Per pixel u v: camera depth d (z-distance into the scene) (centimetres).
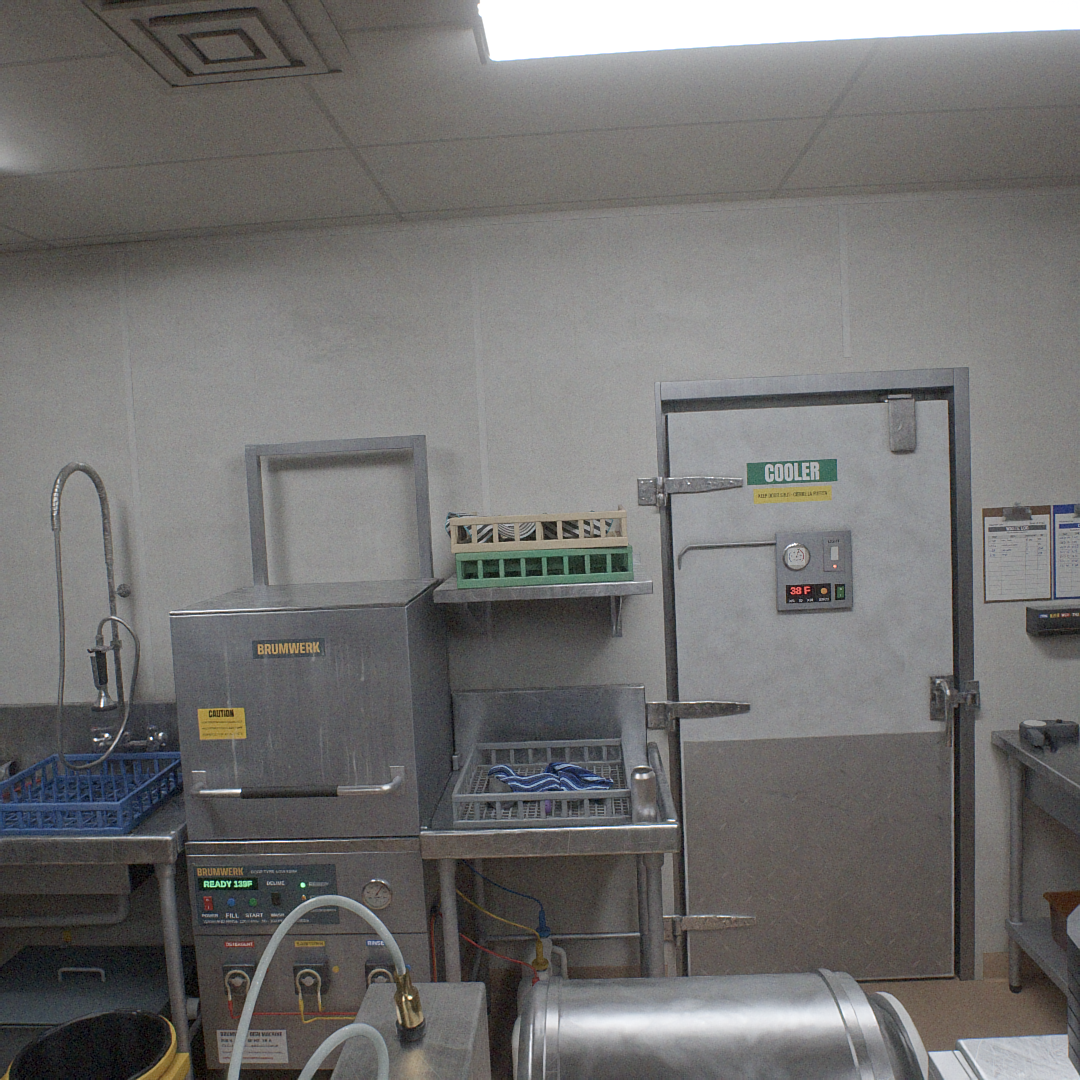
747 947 317.2
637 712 306.7
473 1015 96.5
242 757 248.9
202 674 247.9
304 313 310.2
